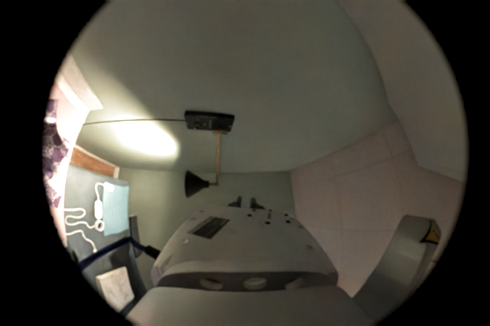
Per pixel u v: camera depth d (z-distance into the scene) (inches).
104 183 10.23
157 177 37.07
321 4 2.21
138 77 5.29
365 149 26.38
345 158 33.91
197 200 41.31
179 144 19.39
